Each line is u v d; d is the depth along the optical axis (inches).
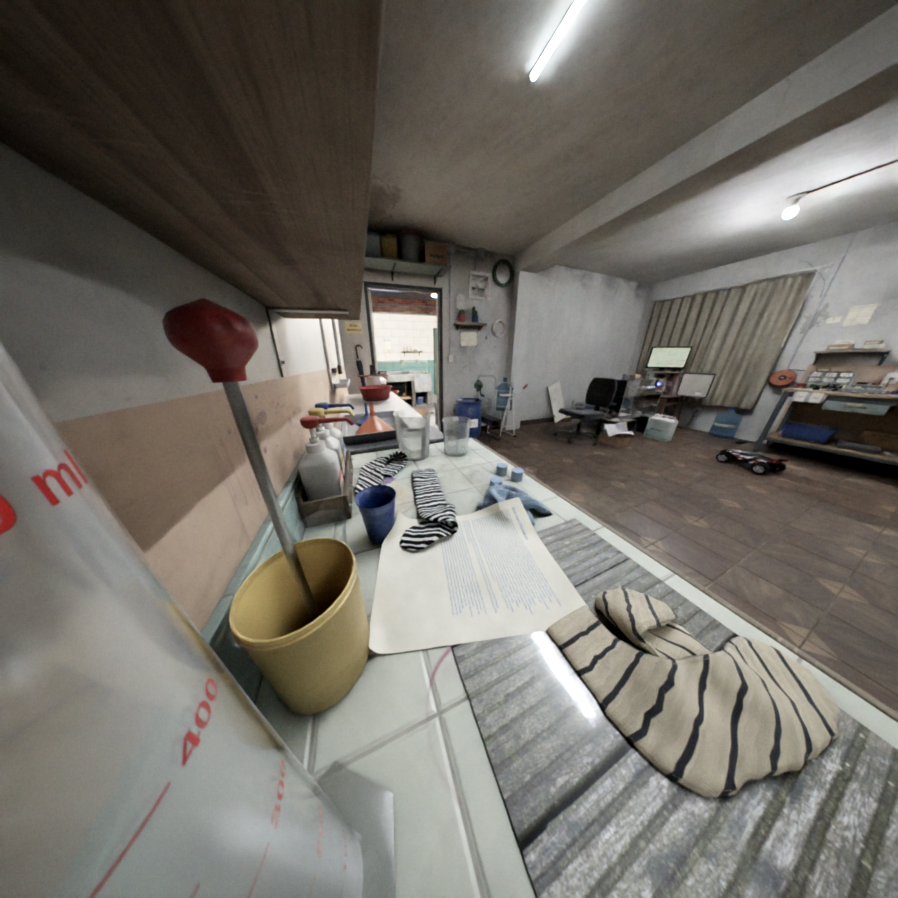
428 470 23.82
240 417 5.00
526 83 41.27
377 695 7.75
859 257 86.45
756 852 4.85
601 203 72.80
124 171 4.30
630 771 6.03
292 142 3.92
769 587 42.22
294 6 2.34
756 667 7.67
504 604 10.73
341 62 2.84
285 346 19.00
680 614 9.96
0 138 3.52
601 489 78.21
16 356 3.59
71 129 3.46
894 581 42.12
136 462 5.40
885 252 81.65
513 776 6.03
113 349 5.18
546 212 80.06
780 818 5.23
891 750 6.07
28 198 3.92
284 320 19.57
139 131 3.57
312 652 6.19
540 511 16.84
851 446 84.37
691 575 45.49
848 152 53.19
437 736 6.82
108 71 2.79
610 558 13.08
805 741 6.07
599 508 67.98
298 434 19.60
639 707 6.90
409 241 87.72
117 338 5.30
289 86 3.08
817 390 89.99
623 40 35.09
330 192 5.18
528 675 8.16
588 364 159.58
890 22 30.65
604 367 166.55
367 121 3.61
